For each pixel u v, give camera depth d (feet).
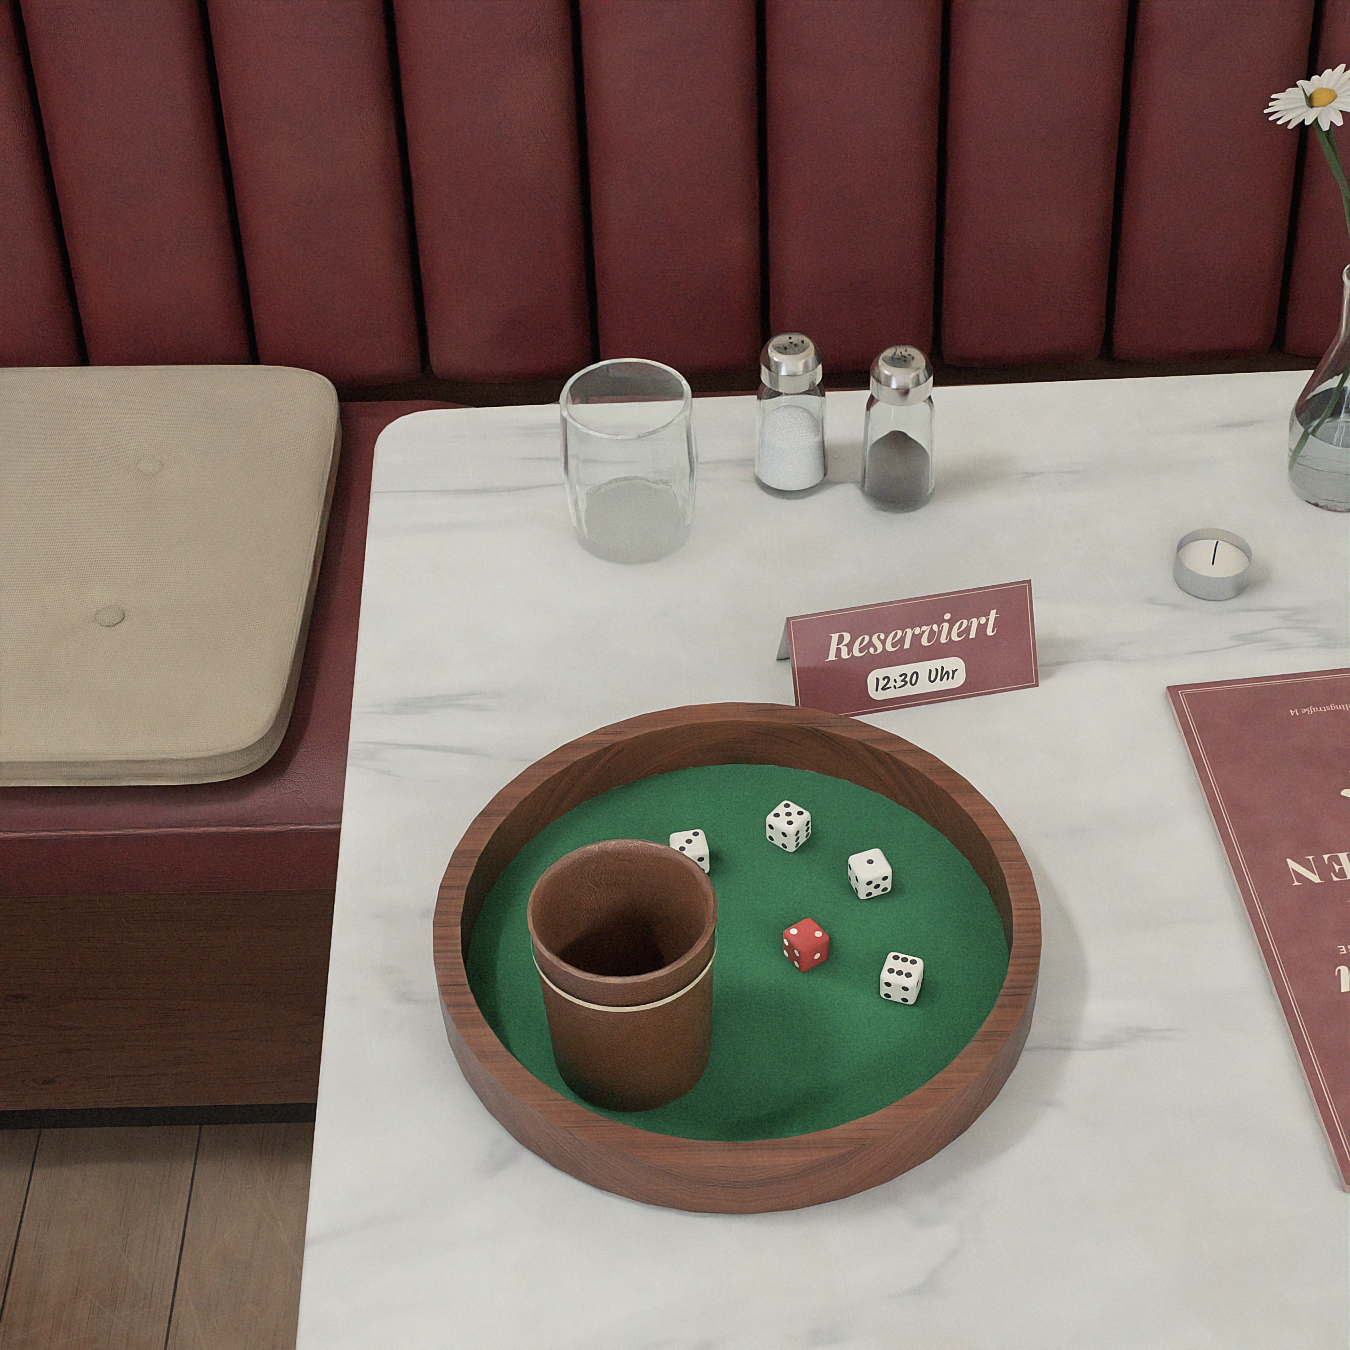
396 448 4.533
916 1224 3.325
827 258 6.050
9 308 6.128
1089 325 6.183
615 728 3.838
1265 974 3.607
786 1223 3.332
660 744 3.856
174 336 6.171
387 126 5.897
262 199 5.972
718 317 6.149
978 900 3.693
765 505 4.386
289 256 6.047
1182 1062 3.500
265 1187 6.321
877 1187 3.368
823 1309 3.238
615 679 4.086
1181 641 4.107
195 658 5.298
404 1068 3.536
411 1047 3.562
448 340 6.199
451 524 4.377
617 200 5.977
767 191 6.033
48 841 5.292
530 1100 3.344
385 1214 3.363
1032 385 4.605
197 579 5.470
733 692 4.055
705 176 5.925
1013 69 5.769
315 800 5.257
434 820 3.875
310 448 5.818
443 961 3.520
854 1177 3.318
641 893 3.441
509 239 6.017
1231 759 3.886
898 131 5.866
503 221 5.988
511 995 3.594
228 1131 6.448
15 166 5.931
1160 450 4.459
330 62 5.759
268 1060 6.009
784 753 3.880
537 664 4.117
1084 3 5.683
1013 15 5.696
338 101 5.815
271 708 5.234
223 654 5.311
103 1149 6.420
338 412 5.989
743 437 4.524
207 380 6.001
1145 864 3.764
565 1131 3.316
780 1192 3.302
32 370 6.093
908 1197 3.355
